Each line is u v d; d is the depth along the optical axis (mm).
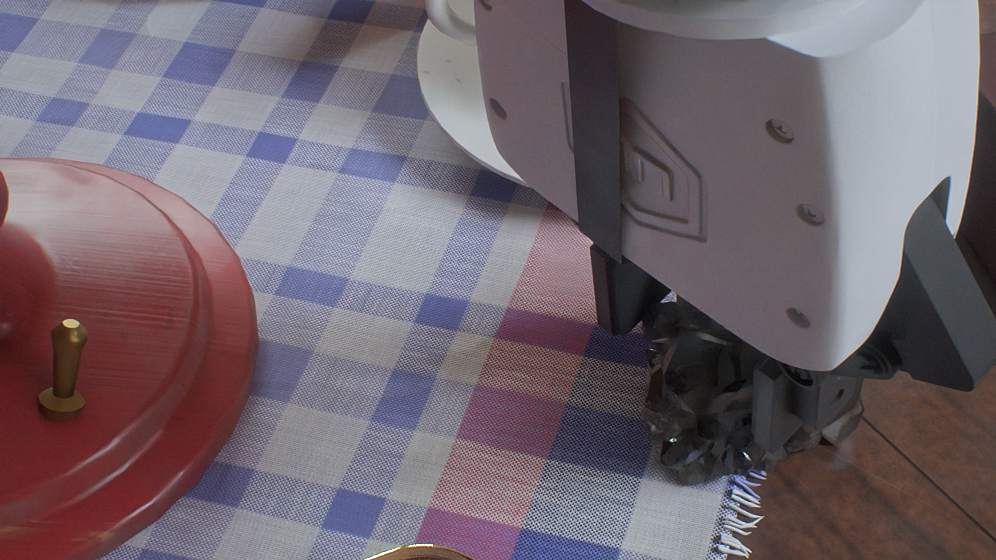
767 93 299
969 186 506
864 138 301
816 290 334
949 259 348
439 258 519
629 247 377
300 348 495
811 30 290
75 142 560
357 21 601
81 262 480
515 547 446
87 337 441
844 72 289
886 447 465
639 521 450
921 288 346
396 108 568
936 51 301
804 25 289
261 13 606
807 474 460
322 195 540
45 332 461
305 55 589
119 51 594
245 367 478
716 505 453
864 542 444
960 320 352
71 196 505
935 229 345
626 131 343
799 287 337
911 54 294
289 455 468
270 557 446
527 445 469
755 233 333
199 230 513
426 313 504
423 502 456
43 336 460
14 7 613
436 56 560
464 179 543
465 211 533
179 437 458
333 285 512
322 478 463
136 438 451
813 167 306
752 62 296
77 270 478
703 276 360
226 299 493
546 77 351
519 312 503
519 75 361
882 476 458
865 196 312
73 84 582
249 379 478
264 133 561
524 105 368
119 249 488
